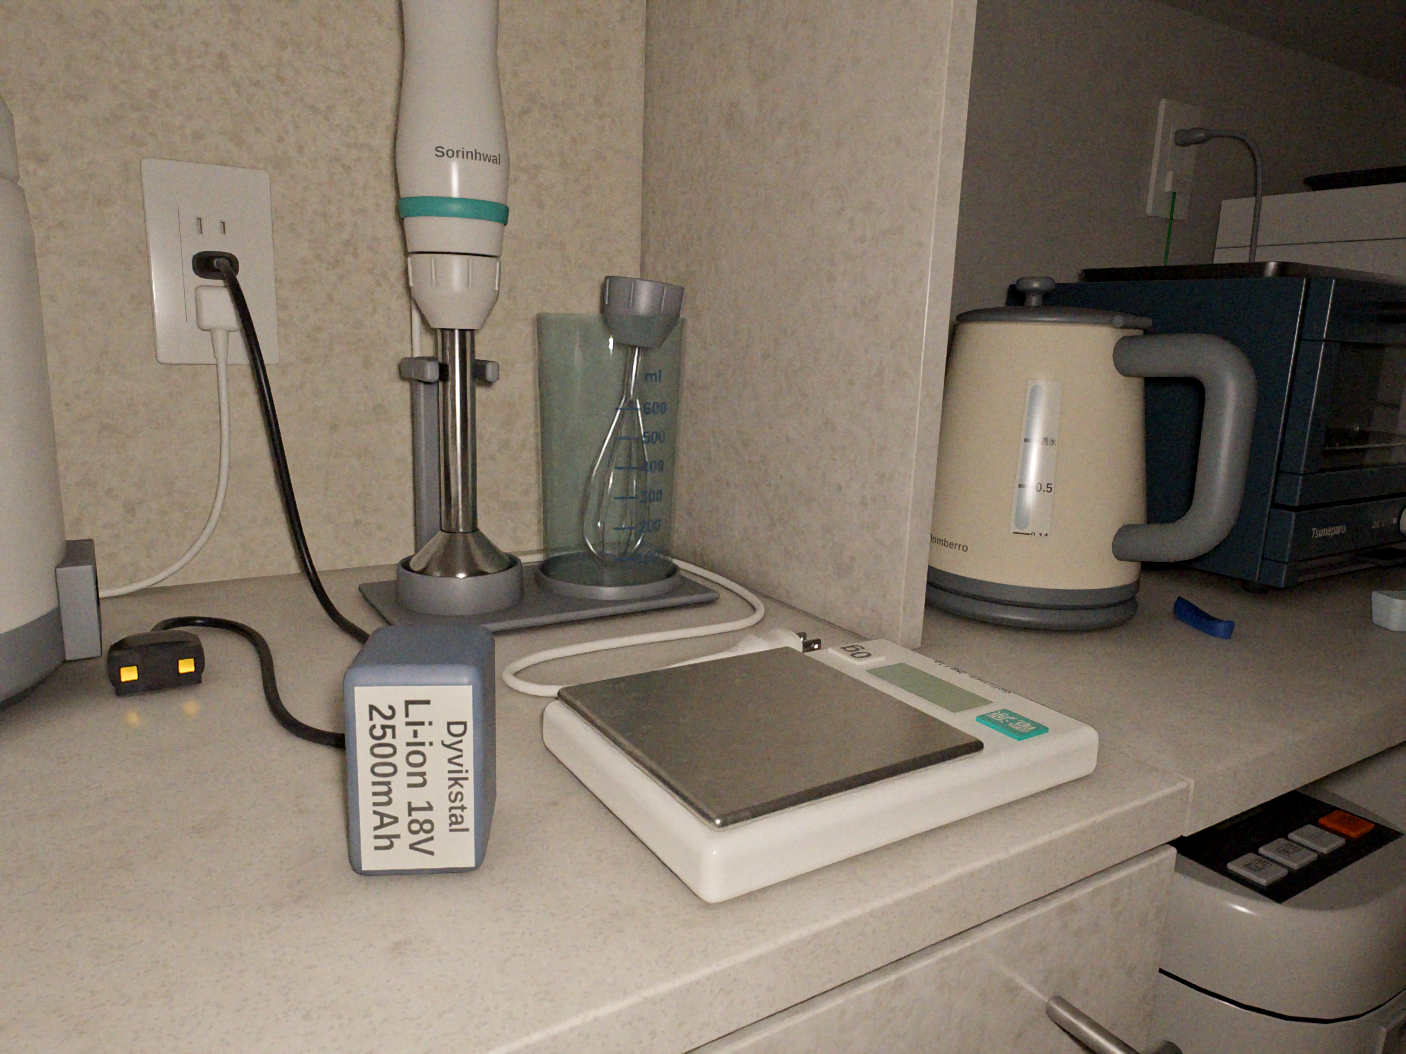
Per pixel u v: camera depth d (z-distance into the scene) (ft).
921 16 1.543
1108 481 1.811
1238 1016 1.986
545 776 1.195
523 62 2.159
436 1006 0.788
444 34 1.586
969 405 1.888
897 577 1.694
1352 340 2.055
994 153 2.911
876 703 1.231
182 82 1.823
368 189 2.036
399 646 0.977
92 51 1.740
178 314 1.873
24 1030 0.746
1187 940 2.033
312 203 1.983
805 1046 0.935
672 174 2.236
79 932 0.865
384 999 0.794
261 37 1.877
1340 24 3.336
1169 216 3.393
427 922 0.897
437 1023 0.769
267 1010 0.776
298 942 0.862
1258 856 2.112
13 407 1.265
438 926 0.892
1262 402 2.106
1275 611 2.066
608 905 0.933
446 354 1.740
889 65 1.612
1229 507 1.648
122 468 1.893
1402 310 2.056
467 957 0.850
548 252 2.276
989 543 1.856
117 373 1.858
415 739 0.927
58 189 1.753
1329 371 2.025
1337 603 2.150
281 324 1.996
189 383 1.927
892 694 1.316
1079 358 1.783
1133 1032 1.290
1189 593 2.192
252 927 0.881
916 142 1.574
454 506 1.797
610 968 0.842
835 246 1.766
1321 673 1.679
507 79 2.147
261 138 1.911
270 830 1.047
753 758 1.060
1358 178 3.118
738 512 2.111
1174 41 3.258
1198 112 3.367
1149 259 3.416
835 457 1.813
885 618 1.729
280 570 2.090
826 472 1.840
